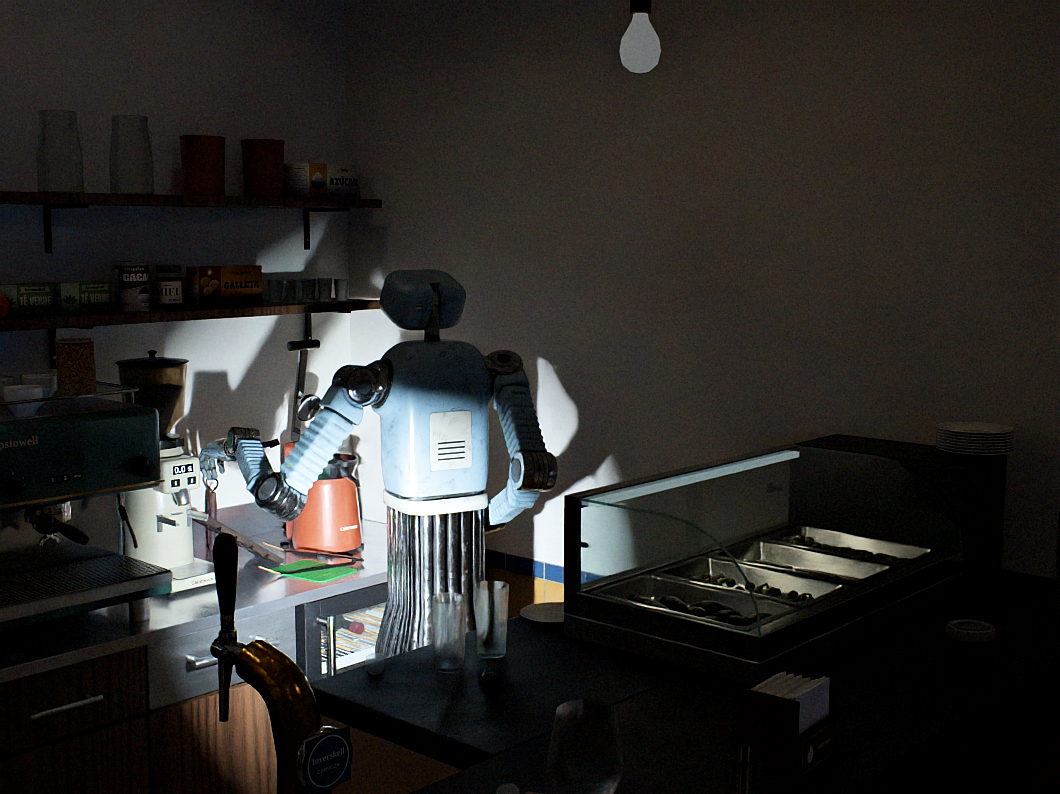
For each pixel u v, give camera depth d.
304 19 3.924
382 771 1.964
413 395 3.055
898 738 1.861
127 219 3.549
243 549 3.765
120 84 3.497
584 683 2.085
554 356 3.596
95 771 2.949
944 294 2.829
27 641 2.925
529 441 3.072
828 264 3.009
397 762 1.939
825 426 3.054
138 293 3.412
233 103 3.766
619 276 3.418
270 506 2.998
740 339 3.188
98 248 3.493
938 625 2.392
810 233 3.032
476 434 3.140
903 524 2.434
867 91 2.903
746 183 3.134
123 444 3.012
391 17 3.899
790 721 1.681
